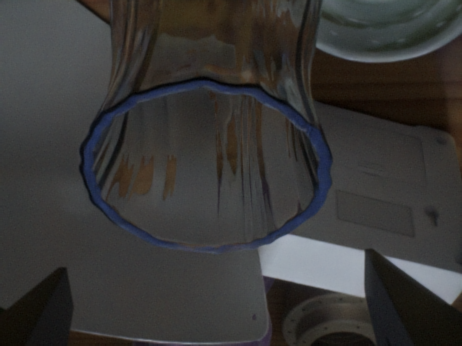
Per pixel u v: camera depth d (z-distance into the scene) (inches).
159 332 19.32
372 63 20.44
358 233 18.88
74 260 19.55
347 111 21.10
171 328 19.31
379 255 7.90
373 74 20.64
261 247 18.87
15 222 19.12
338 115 20.93
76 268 19.52
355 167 20.05
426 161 20.82
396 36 19.18
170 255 19.81
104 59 19.96
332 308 24.10
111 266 19.79
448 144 21.40
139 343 21.30
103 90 20.07
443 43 18.86
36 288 7.77
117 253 19.88
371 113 21.38
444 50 20.16
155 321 19.44
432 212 20.16
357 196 19.53
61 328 7.92
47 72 19.68
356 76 20.69
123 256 19.88
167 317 19.42
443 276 19.06
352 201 19.40
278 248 18.62
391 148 20.75
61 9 19.43
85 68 19.92
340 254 18.69
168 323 19.37
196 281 19.50
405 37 19.14
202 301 19.31
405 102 21.14
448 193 20.38
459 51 20.16
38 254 19.22
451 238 19.55
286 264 18.93
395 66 20.48
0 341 7.07
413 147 20.99
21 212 19.23
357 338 25.63
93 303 19.47
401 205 19.74
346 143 20.43
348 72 20.62
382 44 19.20
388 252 18.79
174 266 19.74
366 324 23.90
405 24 19.13
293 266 18.96
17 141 19.54
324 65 20.51
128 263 19.85
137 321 19.47
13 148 19.47
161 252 19.86
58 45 19.64
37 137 19.75
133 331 19.39
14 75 19.38
